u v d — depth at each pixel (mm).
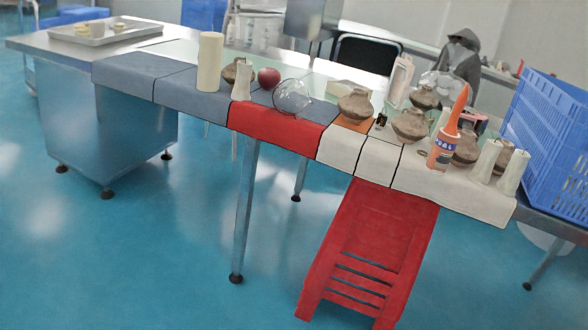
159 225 1621
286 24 1375
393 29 4115
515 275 1694
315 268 1179
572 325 1407
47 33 1382
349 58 2277
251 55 1501
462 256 1777
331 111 1064
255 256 1565
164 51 1373
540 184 743
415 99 1196
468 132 878
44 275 1233
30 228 1419
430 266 1678
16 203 1530
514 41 3564
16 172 1730
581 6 3038
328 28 1429
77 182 1769
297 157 2401
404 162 858
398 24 4063
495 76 2470
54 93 1496
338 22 1542
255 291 1397
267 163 2269
